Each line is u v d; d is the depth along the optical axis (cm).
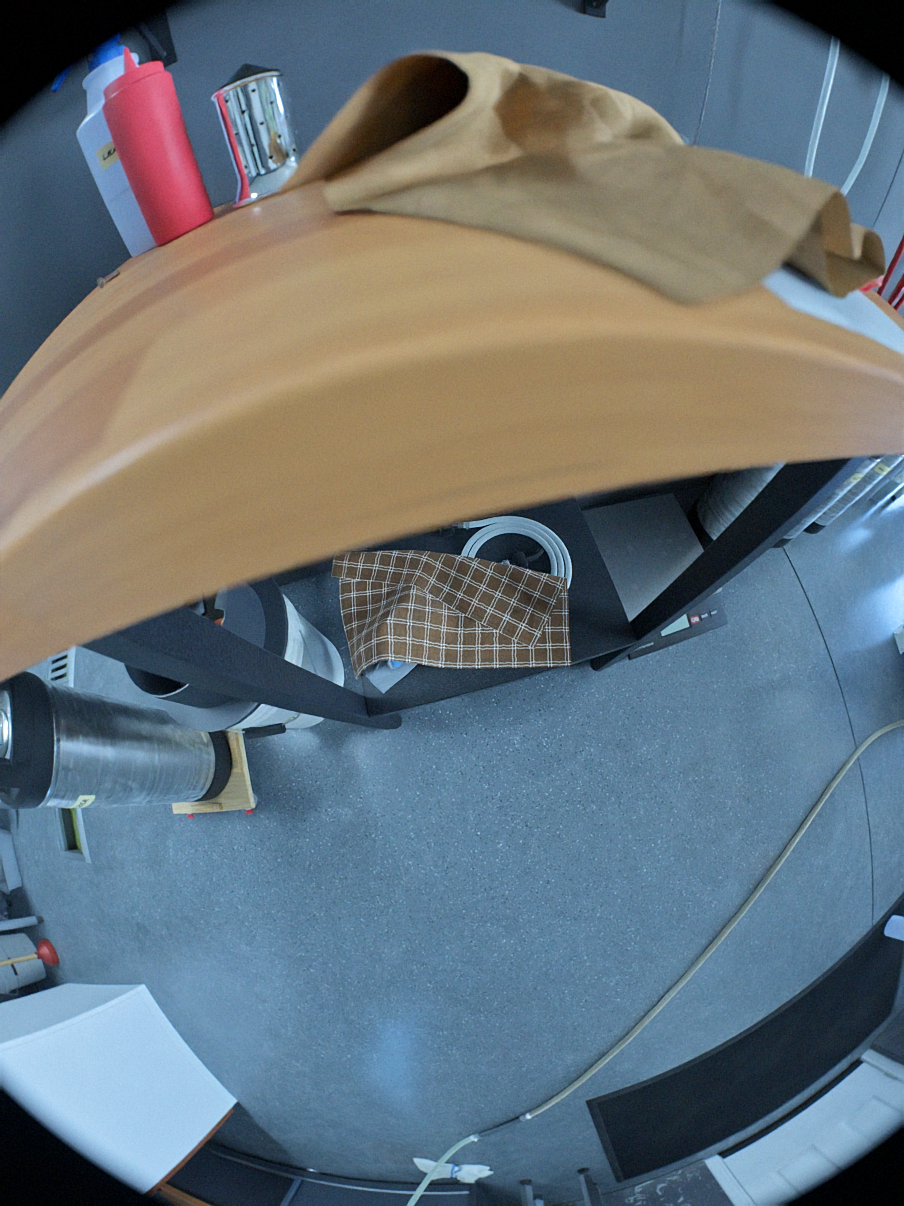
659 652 93.2
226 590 48.1
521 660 63.2
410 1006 61.6
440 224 6.5
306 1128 33.6
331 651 87.4
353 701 55.5
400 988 63.9
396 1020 59.6
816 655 90.3
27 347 18.7
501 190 6.6
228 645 26.0
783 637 92.9
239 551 6.8
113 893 66.0
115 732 44.4
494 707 89.9
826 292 6.9
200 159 13.3
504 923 71.0
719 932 64.6
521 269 5.1
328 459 5.5
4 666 6.3
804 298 6.0
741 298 5.3
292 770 84.8
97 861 69.5
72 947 51.2
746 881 69.3
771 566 101.1
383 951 68.1
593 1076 48.4
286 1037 53.9
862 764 76.2
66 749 32.5
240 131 8.0
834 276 6.9
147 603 7.1
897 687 83.3
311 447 5.2
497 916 71.8
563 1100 44.5
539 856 77.0
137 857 72.4
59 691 36.1
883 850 63.1
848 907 58.3
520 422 5.9
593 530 99.6
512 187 6.7
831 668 88.4
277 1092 41.6
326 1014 59.1
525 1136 36.7
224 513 5.7
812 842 70.2
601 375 5.2
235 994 58.5
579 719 88.2
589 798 81.4
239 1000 57.8
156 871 71.6
